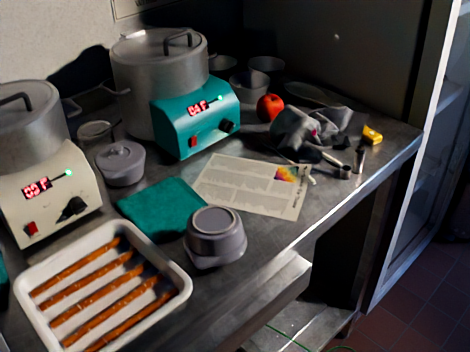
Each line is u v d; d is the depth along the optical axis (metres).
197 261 0.621
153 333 0.567
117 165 0.778
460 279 1.686
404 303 1.617
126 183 0.801
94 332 0.564
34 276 0.619
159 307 0.587
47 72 0.925
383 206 1.078
